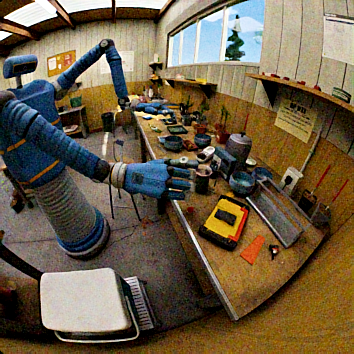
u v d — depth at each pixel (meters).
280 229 0.501
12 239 0.888
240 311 0.276
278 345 0.092
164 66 2.443
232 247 0.423
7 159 0.394
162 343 0.372
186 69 1.684
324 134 0.491
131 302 0.562
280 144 0.786
